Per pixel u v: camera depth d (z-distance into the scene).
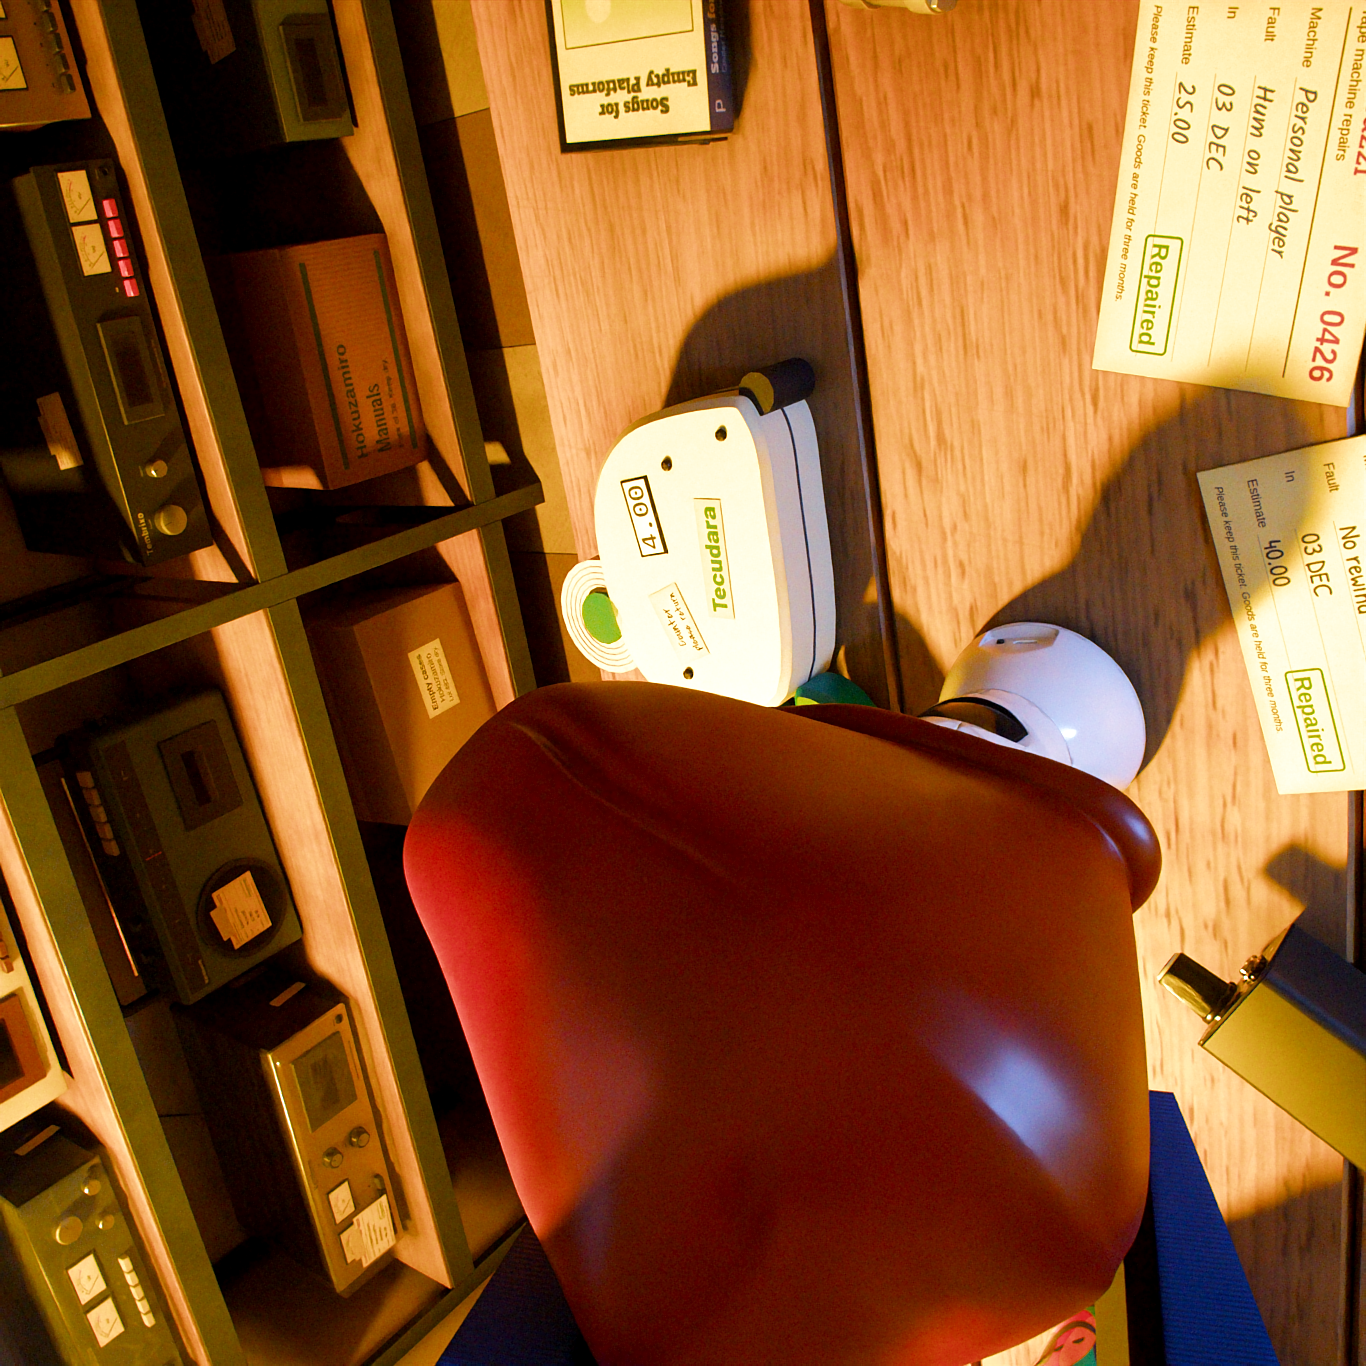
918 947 0.071
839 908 0.072
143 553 1.527
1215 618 0.410
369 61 1.661
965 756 0.091
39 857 1.417
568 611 0.545
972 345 0.428
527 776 0.086
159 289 1.496
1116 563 0.424
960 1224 0.070
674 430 0.472
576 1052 0.078
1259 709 0.411
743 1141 0.071
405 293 1.771
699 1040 0.073
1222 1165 0.481
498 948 0.084
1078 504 0.425
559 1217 0.078
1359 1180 0.450
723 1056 0.072
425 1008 2.212
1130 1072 0.077
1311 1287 0.475
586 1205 0.076
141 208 1.463
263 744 1.720
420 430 1.836
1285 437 0.379
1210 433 0.392
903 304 0.438
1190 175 0.369
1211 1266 0.083
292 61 1.619
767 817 0.077
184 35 1.687
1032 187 0.399
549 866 0.081
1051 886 0.079
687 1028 0.073
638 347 0.516
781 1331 0.073
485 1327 0.084
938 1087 0.069
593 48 0.461
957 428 0.442
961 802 0.083
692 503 0.479
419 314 1.769
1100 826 0.087
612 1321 0.075
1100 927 0.080
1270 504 0.387
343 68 1.694
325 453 1.721
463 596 1.922
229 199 1.934
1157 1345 0.080
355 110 1.707
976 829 0.081
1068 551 0.433
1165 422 0.399
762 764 0.082
